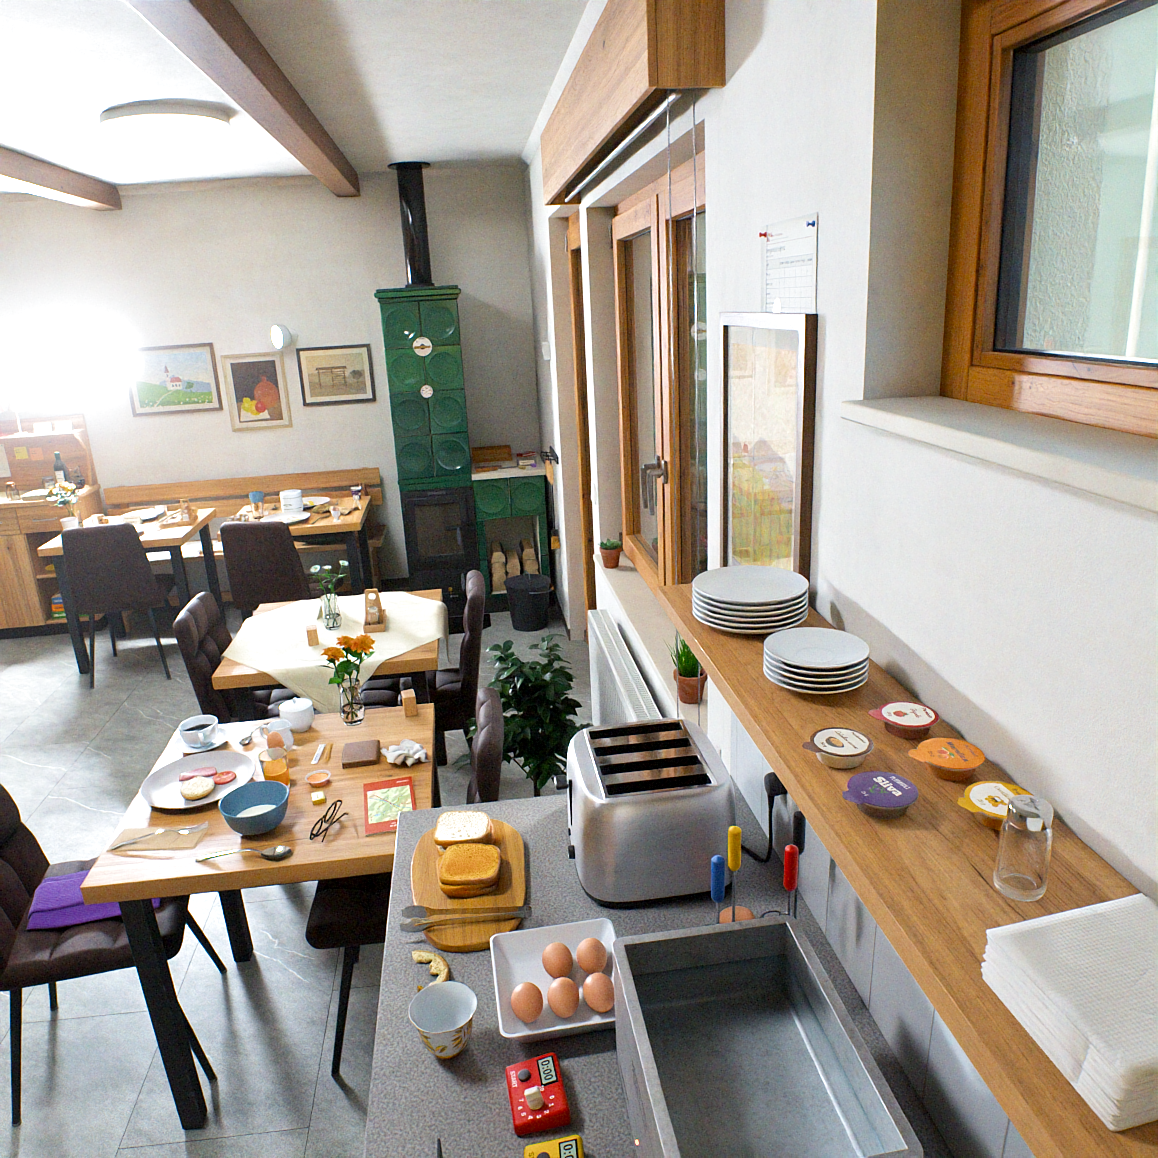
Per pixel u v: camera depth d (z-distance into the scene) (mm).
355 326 5463
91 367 5258
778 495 1357
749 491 1497
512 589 5009
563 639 4941
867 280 1016
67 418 5371
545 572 5376
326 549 5396
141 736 4021
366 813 1955
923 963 597
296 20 2399
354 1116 2044
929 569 935
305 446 5643
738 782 1709
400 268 5395
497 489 5189
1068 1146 455
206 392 5454
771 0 1215
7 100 2967
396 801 1998
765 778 1409
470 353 5604
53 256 5112
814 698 994
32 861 2201
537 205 4690
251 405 5514
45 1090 2132
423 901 1404
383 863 1818
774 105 1246
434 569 5267
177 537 4581
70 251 5117
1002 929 560
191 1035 2116
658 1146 796
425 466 5088
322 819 1890
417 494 5118
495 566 5371
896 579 1013
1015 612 787
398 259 5378
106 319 5257
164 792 2070
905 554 986
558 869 1495
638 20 1457
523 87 3334
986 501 818
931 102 964
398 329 4851
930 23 938
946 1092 955
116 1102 2096
